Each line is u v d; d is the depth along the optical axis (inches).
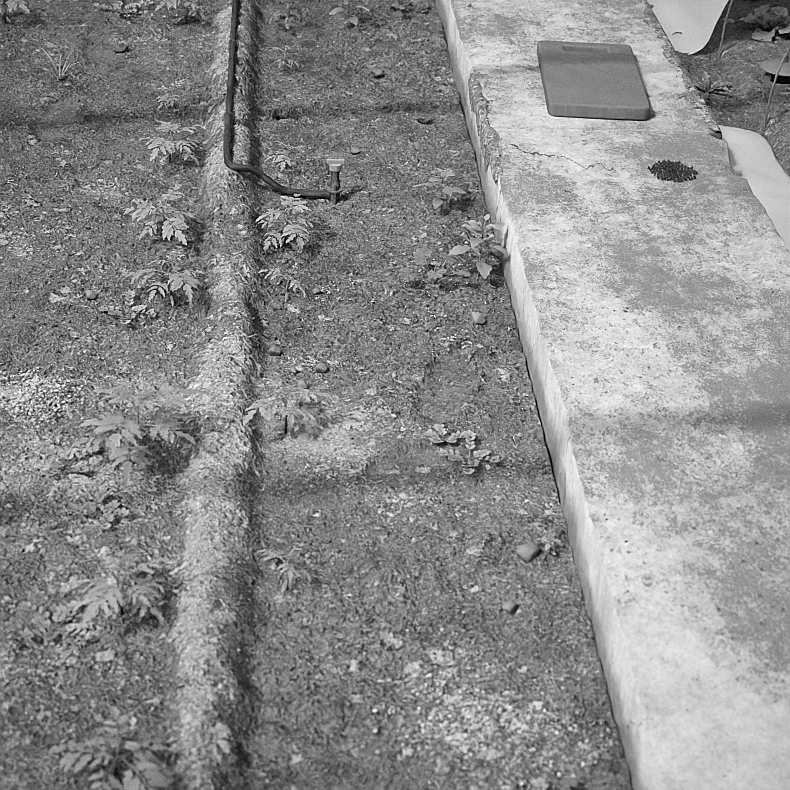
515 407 118.24
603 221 133.70
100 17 180.72
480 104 153.20
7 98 160.62
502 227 136.92
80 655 93.09
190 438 106.46
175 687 90.72
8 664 92.38
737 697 86.55
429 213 144.19
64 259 132.81
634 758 87.48
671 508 100.64
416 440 114.37
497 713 91.82
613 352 116.05
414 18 186.66
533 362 121.10
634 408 110.00
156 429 106.30
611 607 93.24
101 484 107.14
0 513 103.77
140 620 96.02
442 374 122.32
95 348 121.64
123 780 82.05
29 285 129.10
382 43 179.35
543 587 101.47
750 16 184.74
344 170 151.11
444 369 122.95
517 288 129.13
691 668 88.33
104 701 89.88
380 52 177.27
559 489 110.32
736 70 175.82
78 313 125.33
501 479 110.84
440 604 99.65
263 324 127.11
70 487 106.70
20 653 93.13
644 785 84.84
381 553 103.43
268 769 87.34
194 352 121.49
